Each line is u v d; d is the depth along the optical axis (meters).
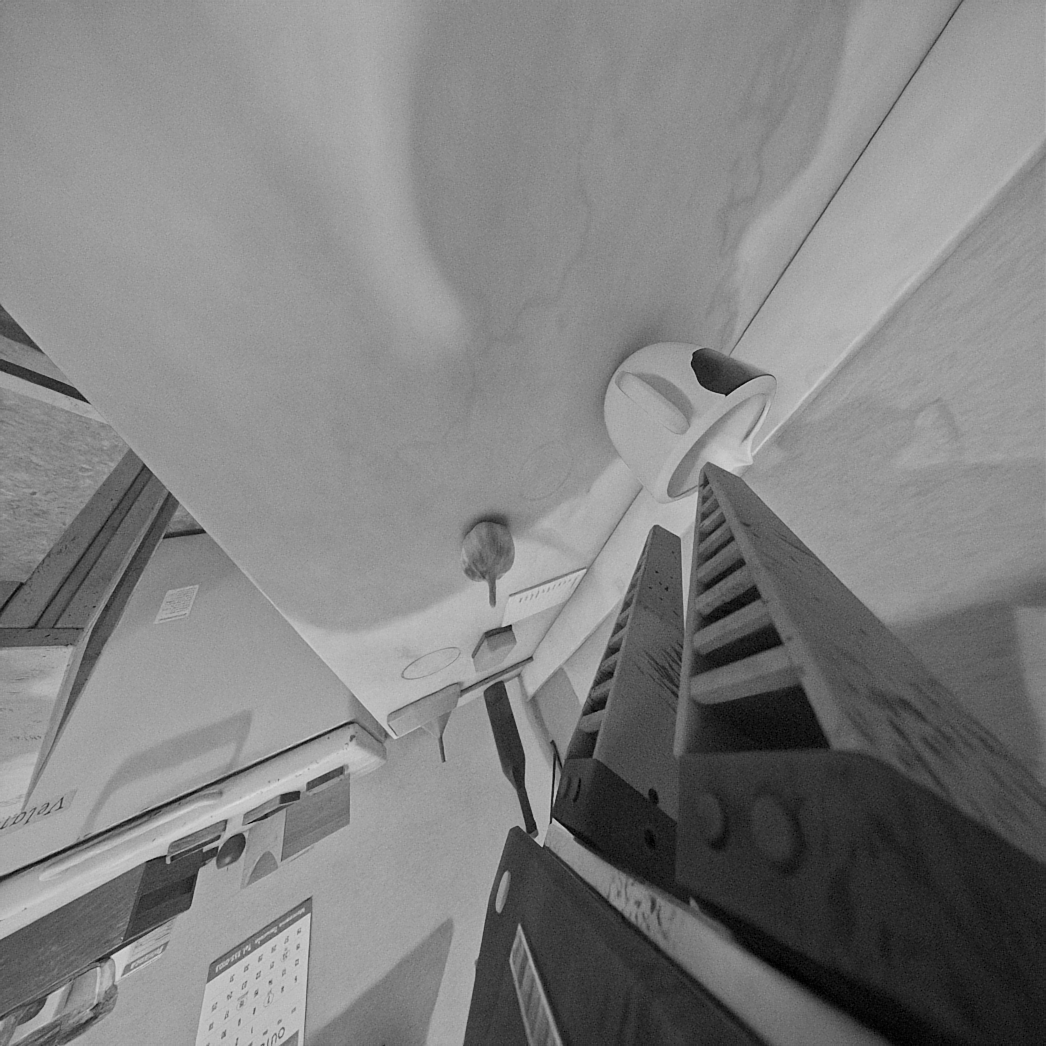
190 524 0.944
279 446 0.129
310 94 0.074
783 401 0.200
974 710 0.158
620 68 0.095
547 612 0.517
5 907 0.461
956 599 0.159
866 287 0.160
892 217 0.149
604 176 0.114
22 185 0.066
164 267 0.083
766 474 0.233
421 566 0.243
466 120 0.089
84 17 0.058
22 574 0.832
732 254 0.165
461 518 0.222
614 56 0.093
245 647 0.772
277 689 0.730
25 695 0.220
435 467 0.177
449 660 0.458
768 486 0.233
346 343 0.114
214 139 0.073
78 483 0.747
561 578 0.409
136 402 0.099
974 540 0.151
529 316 0.138
